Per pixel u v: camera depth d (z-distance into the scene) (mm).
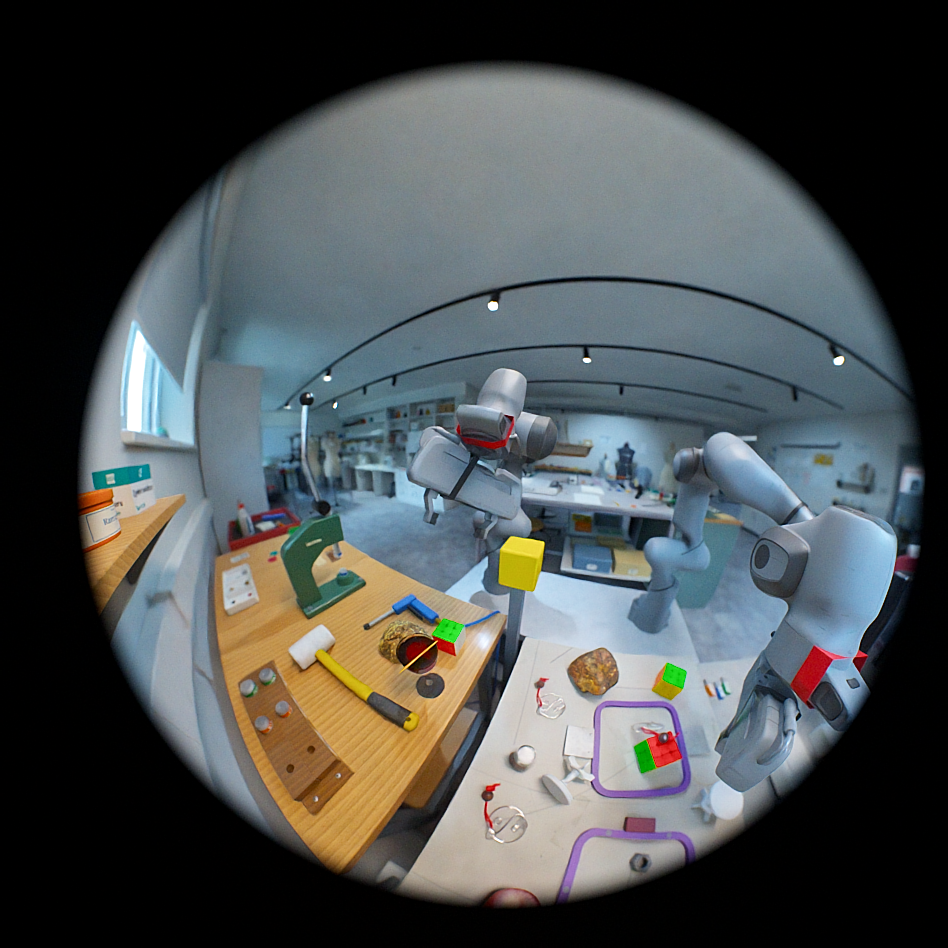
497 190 341
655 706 199
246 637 178
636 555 1506
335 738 107
